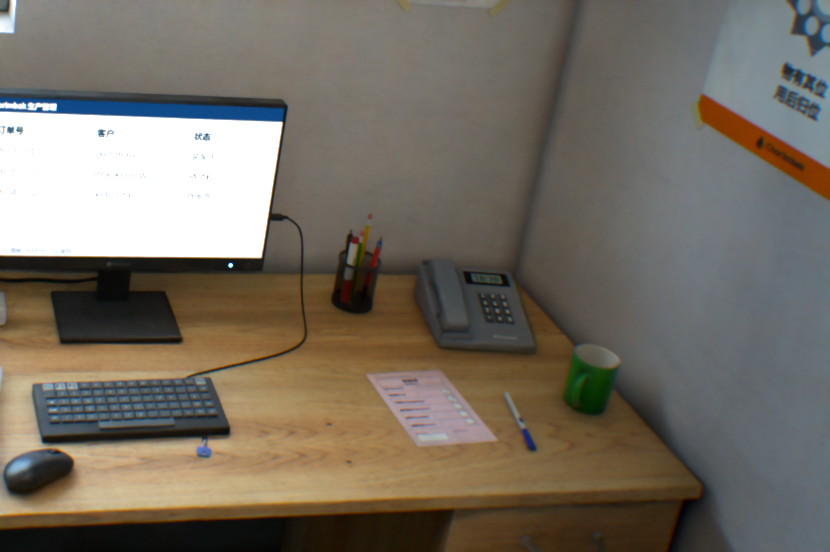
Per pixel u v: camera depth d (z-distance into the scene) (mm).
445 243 2524
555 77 2427
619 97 2228
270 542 2732
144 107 2053
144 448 1847
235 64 2271
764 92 1851
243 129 2108
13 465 1720
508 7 2345
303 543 2531
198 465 1824
